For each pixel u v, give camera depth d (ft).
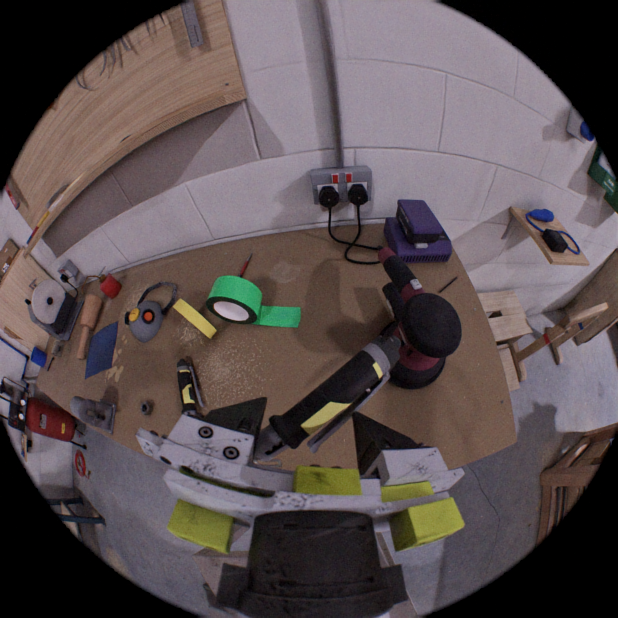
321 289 1.646
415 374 1.094
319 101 1.048
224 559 0.595
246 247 2.039
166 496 2.788
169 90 0.746
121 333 1.694
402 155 1.382
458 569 1.178
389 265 1.230
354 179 1.476
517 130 0.849
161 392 1.327
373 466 0.342
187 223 1.894
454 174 1.445
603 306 1.535
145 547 1.746
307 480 0.229
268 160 1.450
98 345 1.651
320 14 0.417
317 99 1.035
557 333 2.150
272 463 1.032
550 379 2.921
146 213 1.689
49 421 2.153
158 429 1.166
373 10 0.361
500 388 1.028
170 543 2.027
